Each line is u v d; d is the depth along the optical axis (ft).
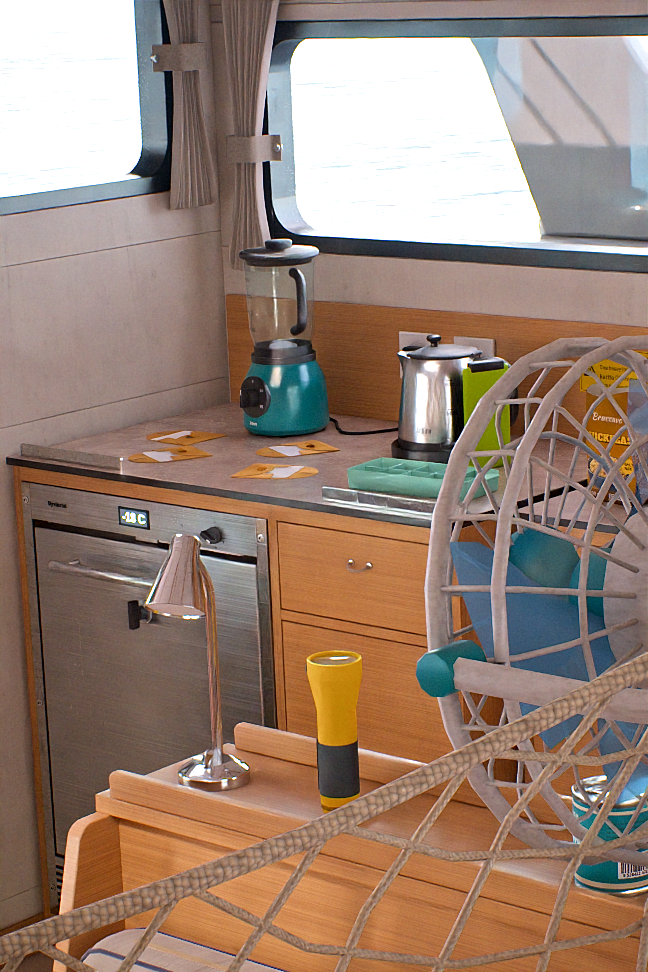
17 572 14.147
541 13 13.297
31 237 13.951
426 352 13.202
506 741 1.962
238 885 7.799
